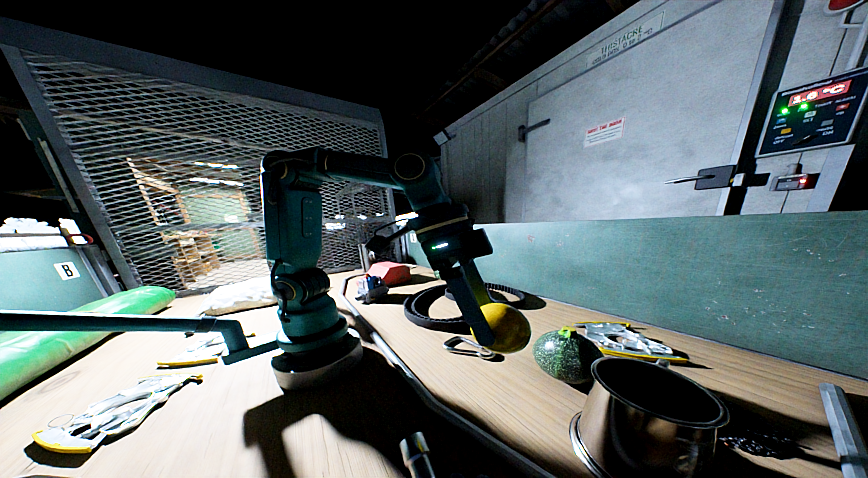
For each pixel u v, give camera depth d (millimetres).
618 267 493
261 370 391
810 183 913
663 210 1220
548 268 630
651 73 1143
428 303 673
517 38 1511
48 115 658
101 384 377
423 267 1233
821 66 845
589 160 1449
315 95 1029
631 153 1275
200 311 655
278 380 342
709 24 972
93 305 561
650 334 436
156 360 442
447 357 399
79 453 256
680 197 1158
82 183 712
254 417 292
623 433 186
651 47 1123
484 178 2308
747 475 199
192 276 3137
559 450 230
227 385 357
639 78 1182
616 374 240
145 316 274
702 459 164
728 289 372
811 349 322
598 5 1324
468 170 2468
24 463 248
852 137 828
